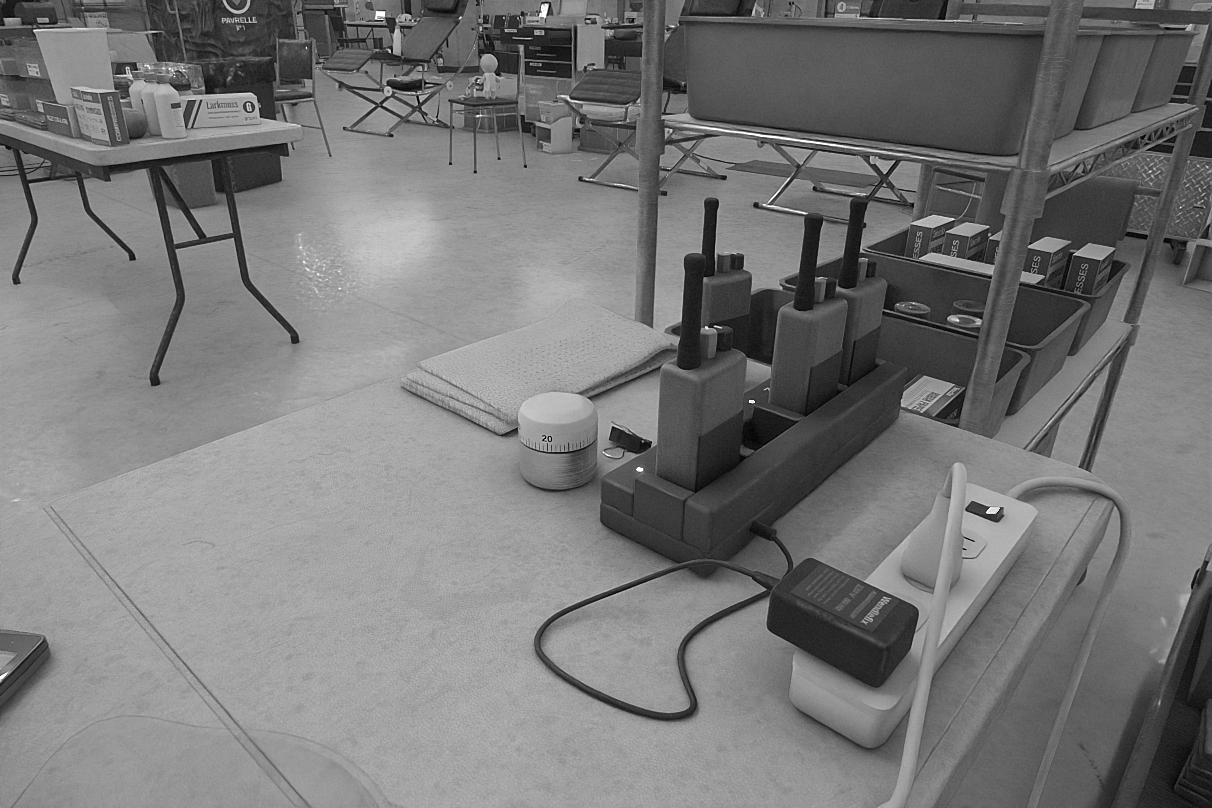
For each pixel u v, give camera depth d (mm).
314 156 6241
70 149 2167
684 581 534
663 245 4047
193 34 8151
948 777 405
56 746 405
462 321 3051
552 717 431
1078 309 1227
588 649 477
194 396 2449
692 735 421
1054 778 1265
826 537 581
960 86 744
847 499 626
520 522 592
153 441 2196
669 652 476
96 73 2229
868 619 406
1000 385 942
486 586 527
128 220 4396
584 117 5274
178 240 4034
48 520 583
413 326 2998
